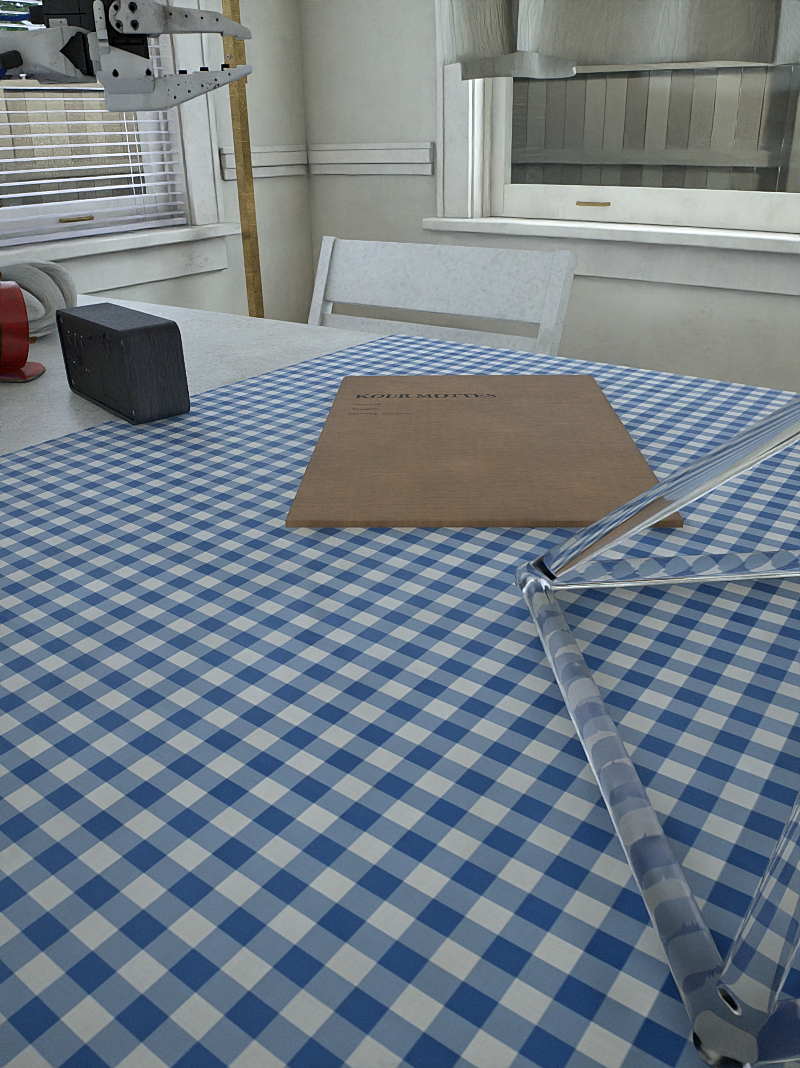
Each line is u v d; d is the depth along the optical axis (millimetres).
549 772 269
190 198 1812
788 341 1550
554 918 218
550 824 248
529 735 286
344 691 311
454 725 292
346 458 525
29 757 279
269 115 1934
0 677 322
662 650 331
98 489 498
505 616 357
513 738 285
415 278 1271
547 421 586
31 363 778
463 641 340
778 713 293
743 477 496
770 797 256
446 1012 194
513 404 624
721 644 334
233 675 321
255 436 581
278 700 307
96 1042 187
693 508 456
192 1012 194
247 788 265
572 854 237
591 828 246
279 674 322
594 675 317
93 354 637
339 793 262
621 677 315
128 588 386
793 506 457
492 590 378
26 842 244
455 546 419
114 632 351
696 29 1096
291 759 277
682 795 258
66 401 676
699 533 428
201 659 332
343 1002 197
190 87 538
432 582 386
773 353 1575
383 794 261
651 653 330
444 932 214
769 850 236
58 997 198
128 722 296
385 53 1829
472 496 466
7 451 567
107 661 331
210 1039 188
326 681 317
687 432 573
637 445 550
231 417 622
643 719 292
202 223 1844
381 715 298
